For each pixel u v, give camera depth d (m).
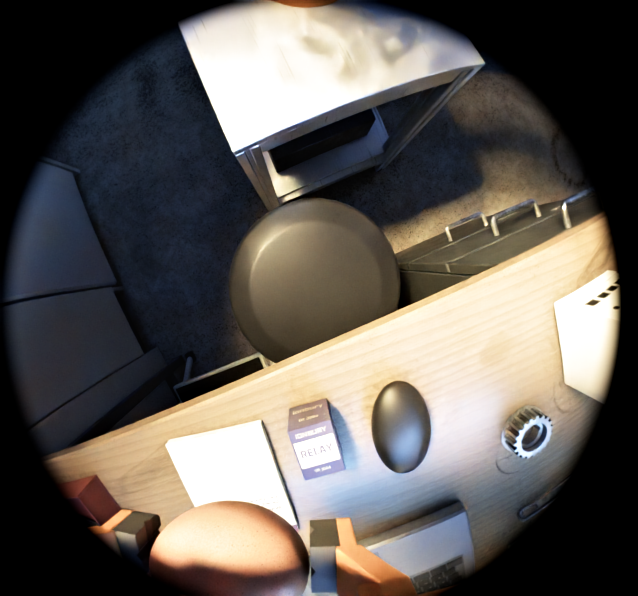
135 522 0.081
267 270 0.476
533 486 0.306
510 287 0.260
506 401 0.281
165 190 0.921
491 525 0.313
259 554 0.070
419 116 0.548
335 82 0.357
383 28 0.344
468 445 0.288
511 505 0.309
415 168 0.940
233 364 0.801
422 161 0.937
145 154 0.896
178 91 0.865
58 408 0.534
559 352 0.275
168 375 0.886
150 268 0.962
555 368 0.278
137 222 0.934
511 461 0.295
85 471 0.278
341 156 0.786
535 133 0.927
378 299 0.491
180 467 0.269
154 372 0.927
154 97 0.864
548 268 0.259
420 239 0.981
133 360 0.848
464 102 0.904
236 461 0.269
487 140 0.930
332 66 0.353
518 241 0.380
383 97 0.390
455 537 0.289
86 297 0.743
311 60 0.351
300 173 0.790
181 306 0.988
